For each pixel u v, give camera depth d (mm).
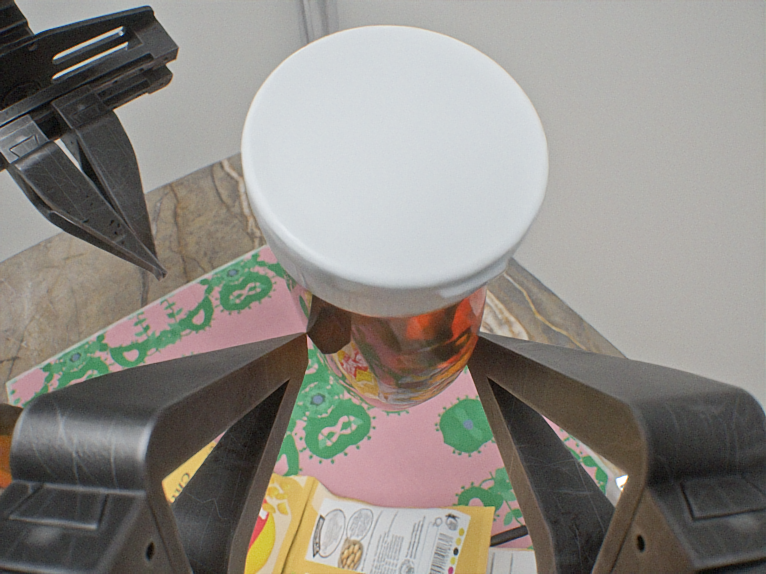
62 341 468
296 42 603
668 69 265
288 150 61
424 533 283
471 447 381
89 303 500
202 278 514
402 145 62
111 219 196
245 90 608
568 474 89
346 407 409
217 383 72
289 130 61
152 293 505
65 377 439
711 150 267
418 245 58
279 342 109
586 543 78
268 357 96
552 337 445
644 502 52
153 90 241
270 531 322
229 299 493
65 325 482
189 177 636
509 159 62
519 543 331
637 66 282
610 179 348
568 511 82
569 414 71
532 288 483
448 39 68
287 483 349
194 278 515
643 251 352
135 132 557
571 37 313
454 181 61
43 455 52
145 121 556
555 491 86
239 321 474
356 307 66
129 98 230
